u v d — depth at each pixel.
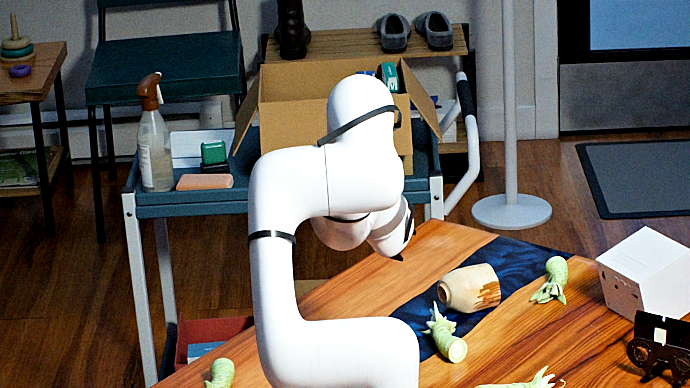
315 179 1.806
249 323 3.611
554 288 2.426
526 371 2.244
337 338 1.767
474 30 4.976
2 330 4.102
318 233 2.053
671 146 5.000
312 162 1.811
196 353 3.351
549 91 5.048
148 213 3.099
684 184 4.726
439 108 4.860
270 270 1.780
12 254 4.523
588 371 2.234
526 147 5.059
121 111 4.998
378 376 1.769
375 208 1.832
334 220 1.973
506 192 4.576
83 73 5.007
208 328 3.611
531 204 4.613
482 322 2.382
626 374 2.221
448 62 5.018
